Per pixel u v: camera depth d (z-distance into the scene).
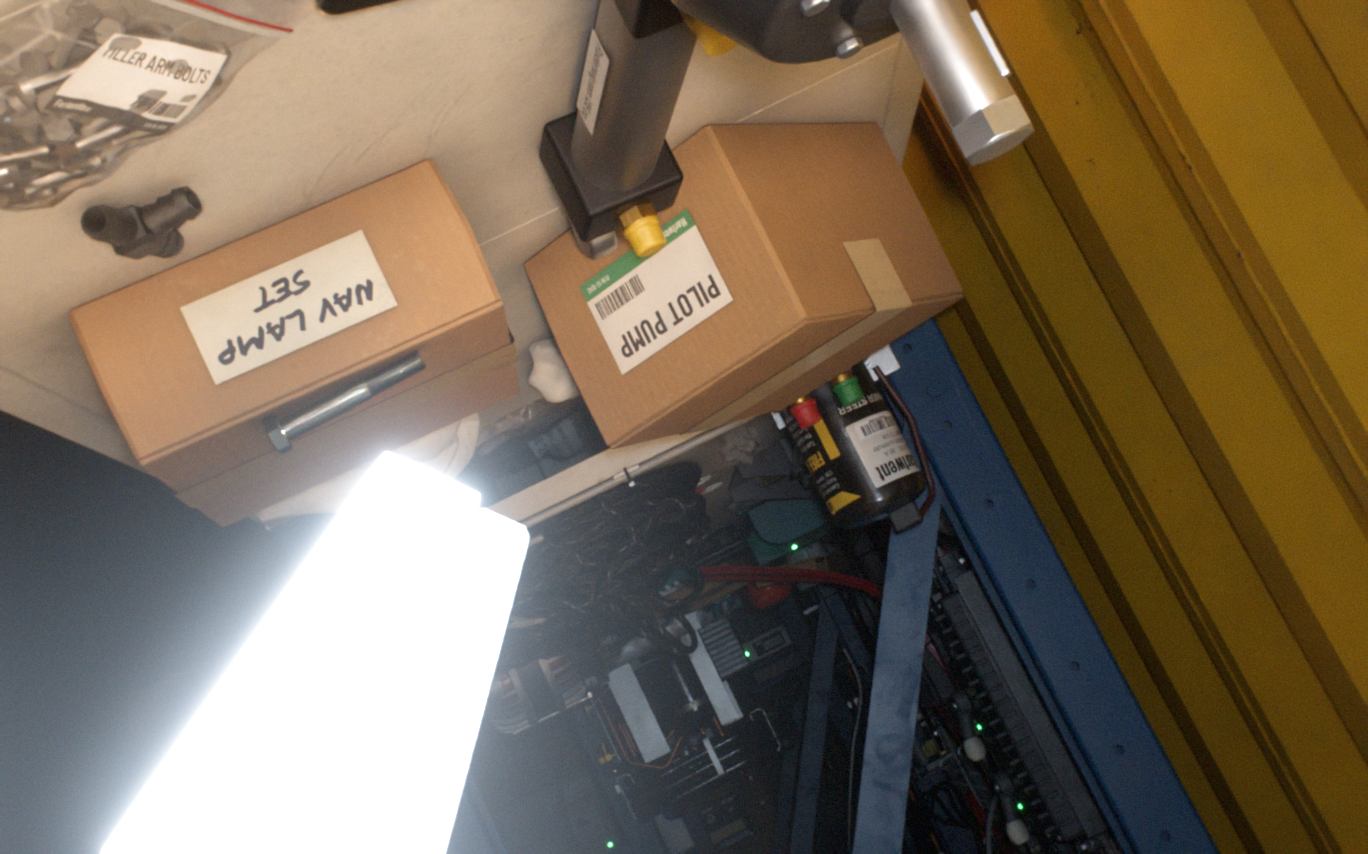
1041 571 1.638
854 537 3.242
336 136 0.942
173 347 0.993
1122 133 1.389
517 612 1.827
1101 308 1.645
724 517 2.490
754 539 2.579
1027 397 1.955
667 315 1.217
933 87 0.579
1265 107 1.119
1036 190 1.665
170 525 5.541
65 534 5.122
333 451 1.136
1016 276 1.740
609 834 7.427
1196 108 1.159
